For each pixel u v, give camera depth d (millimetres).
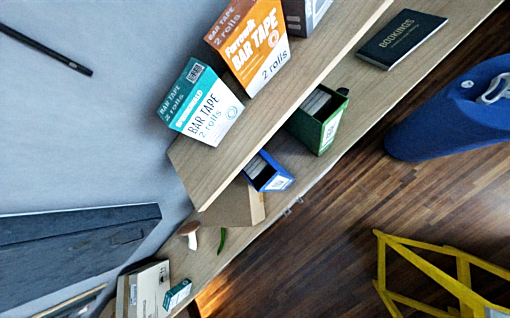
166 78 295
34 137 234
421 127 751
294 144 603
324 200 1276
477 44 1034
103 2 191
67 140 263
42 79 202
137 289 640
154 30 238
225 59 213
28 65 188
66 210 342
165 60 274
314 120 285
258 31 210
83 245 351
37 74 196
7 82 186
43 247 289
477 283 834
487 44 1011
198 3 250
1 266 262
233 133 309
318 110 293
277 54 259
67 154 276
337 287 1115
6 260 260
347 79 559
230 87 343
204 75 207
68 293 583
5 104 196
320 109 296
